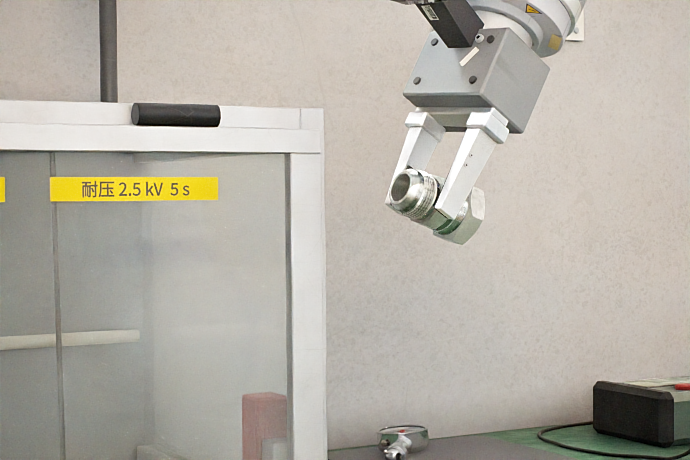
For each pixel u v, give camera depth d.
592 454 1.408
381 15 1.481
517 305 1.574
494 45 0.933
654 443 1.449
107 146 0.909
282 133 0.972
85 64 1.322
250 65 1.407
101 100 1.241
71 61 1.315
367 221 1.476
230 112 0.967
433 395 1.520
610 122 1.637
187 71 1.373
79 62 1.319
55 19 1.307
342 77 1.459
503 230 1.563
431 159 1.515
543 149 1.589
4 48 1.284
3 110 0.889
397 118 1.493
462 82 0.936
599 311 1.632
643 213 1.663
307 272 0.983
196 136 0.940
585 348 1.623
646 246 1.666
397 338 1.497
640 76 1.658
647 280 1.668
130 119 0.931
